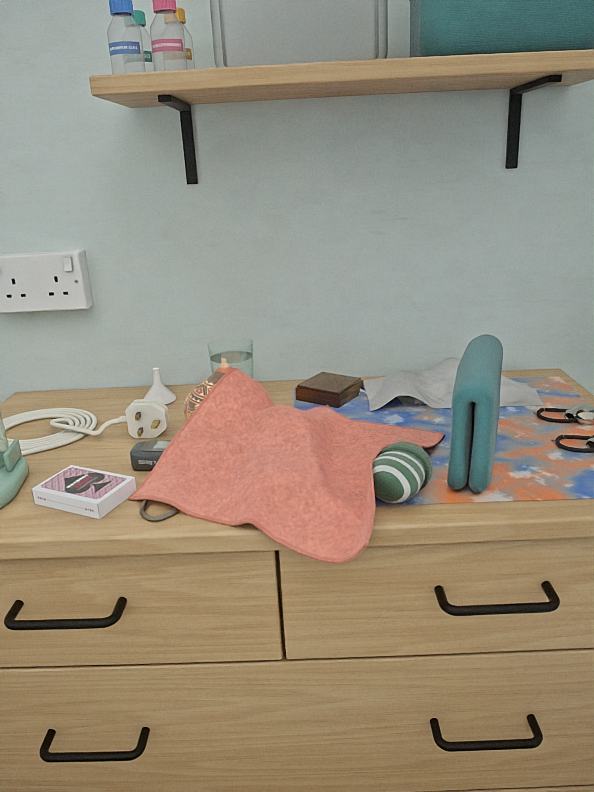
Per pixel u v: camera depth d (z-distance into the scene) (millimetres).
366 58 865
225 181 924
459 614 602
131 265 968
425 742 715
